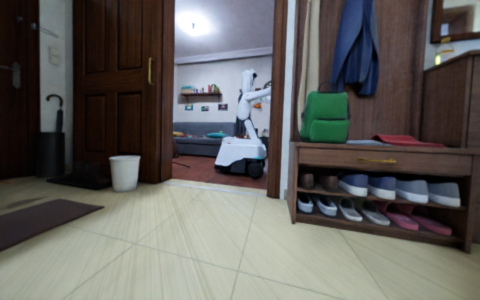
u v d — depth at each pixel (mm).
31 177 1426
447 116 723
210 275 484
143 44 1308
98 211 852
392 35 898
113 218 787
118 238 639
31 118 1451
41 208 845
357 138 956
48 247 577
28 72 1423
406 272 518
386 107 914
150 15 1283
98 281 452
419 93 843
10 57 1320
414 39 873
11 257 526
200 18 2661
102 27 1427
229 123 3754
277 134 1095
